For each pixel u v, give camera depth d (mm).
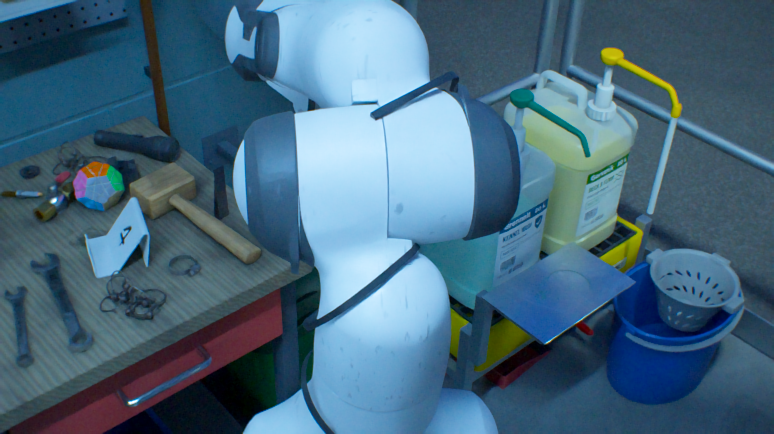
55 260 1433
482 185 653
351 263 663
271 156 640
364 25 689
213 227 1474
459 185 651
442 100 683
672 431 2281
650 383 2291
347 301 645
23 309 1349
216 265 1442
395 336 645
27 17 1522
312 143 645
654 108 2410
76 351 1287
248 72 1007
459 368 2145
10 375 1253
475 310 2006
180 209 1518
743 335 2521
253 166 644
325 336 681
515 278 2019
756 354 2497
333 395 717
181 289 1397
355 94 688
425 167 645
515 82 2498
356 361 665
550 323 1908
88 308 1360
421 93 679
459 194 653
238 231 1511
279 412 849
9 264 1435
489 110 684
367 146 643
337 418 741
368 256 662
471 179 653
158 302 1373
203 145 1937
